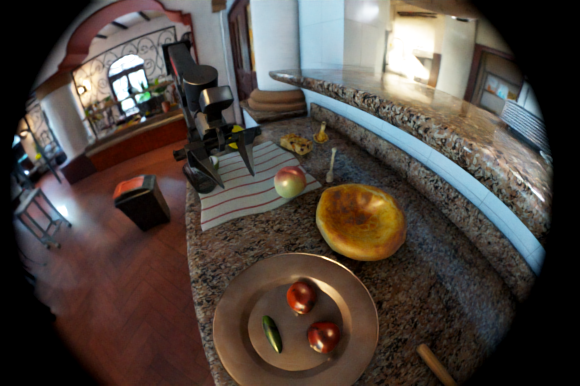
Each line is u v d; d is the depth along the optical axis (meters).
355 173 0.536
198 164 0.310
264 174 0.550
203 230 0.401
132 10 1.509
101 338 0.646
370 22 0.485
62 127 1.728
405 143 0.479
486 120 0.221
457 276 0.253
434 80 1.527
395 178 0.510
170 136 2.870
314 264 0.312
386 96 0.232
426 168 0.415
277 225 0.407
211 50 2.352
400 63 2.931
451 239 0.324
